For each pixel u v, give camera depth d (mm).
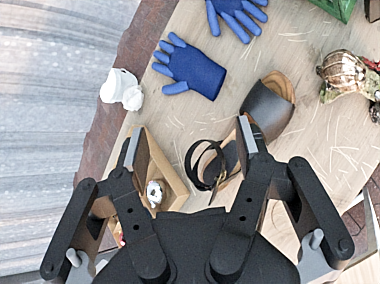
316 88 389
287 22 416
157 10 1891
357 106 338
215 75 509
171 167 609
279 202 439
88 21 518
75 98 627
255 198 98
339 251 76
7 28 378
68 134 682
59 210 843
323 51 374
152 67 636
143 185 149
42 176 696
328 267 79
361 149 335
